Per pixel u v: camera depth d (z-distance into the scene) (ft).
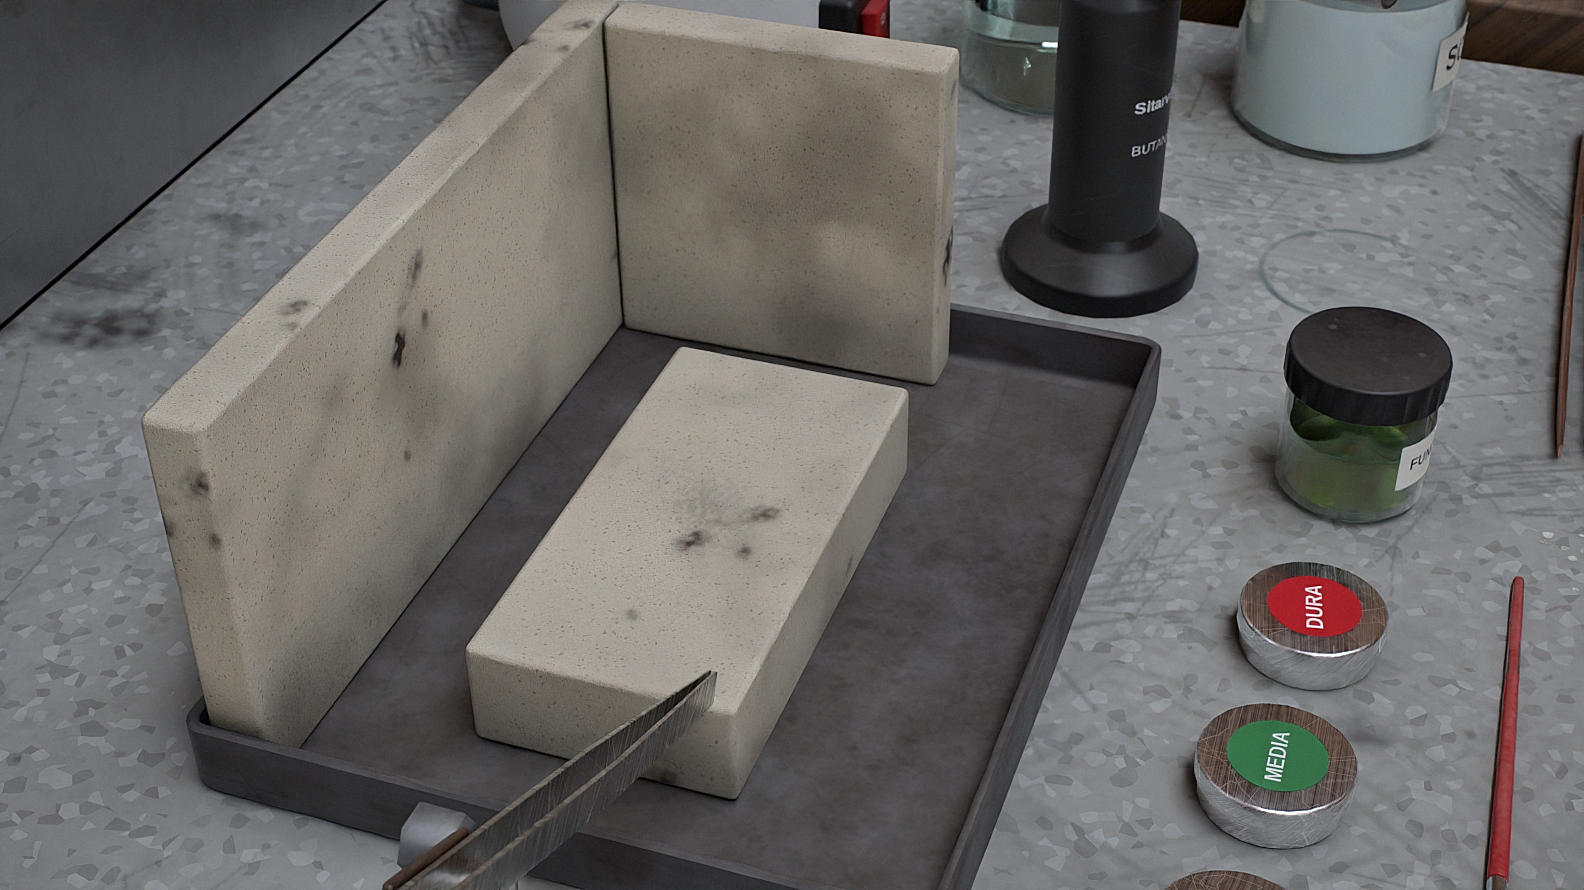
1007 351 2.186
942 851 1.667
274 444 1.628
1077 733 1.784
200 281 2.371
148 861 1.680
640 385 2.181
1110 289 2.277
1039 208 2.396
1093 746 1.772
